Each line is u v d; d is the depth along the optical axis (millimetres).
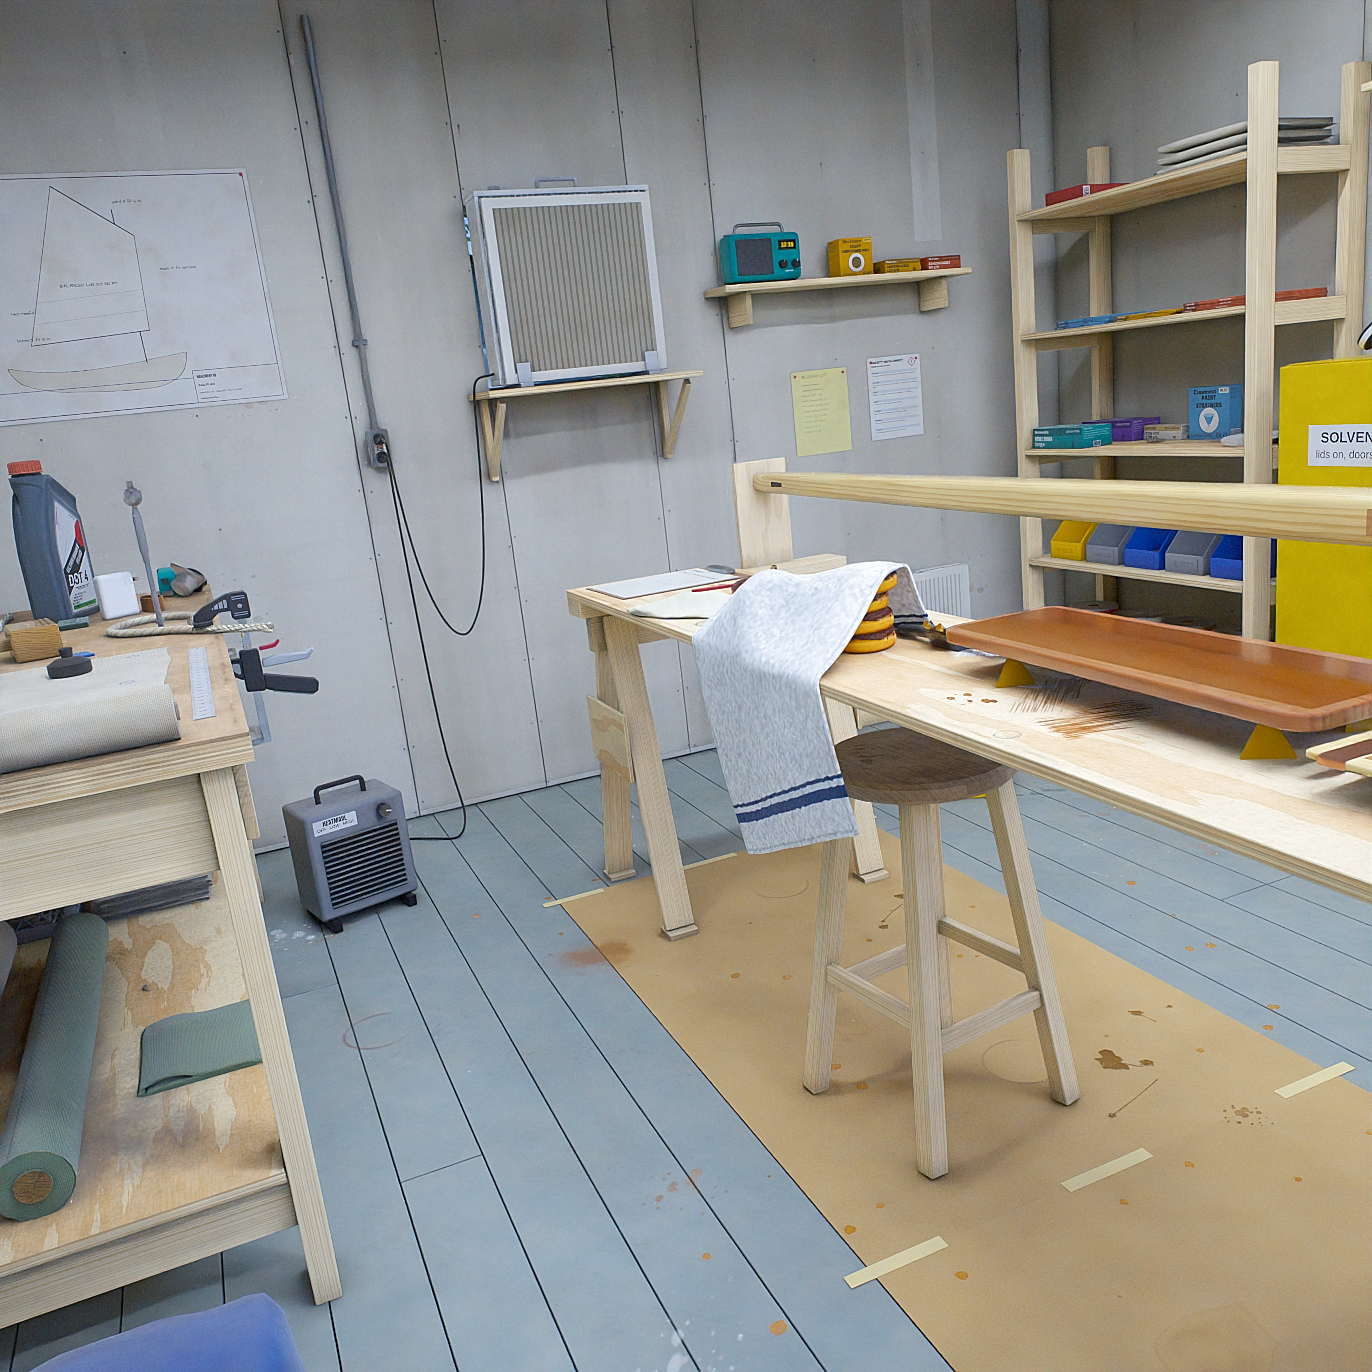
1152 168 3822
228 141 3177
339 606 3516
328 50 3232
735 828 3354
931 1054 1797
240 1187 1621
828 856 1949
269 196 3240
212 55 3125
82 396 3148
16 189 3006
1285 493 1473
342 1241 1827
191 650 2107
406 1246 1801
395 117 3330
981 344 4243
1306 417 2949
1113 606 4120
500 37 3403
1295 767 1150
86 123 3041
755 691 1858
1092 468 4334
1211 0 3506
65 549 2638
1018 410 4042
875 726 4173
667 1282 1670
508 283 3357
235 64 3150
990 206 4153
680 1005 2416
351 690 3575
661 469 3843
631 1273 1695
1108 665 1346
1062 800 3298
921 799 1736
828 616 1759
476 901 3045
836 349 4015
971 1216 1732
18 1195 1579
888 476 2331
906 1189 1804
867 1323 1560
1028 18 4075
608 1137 2012
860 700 1567
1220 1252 1615
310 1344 1629
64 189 3046
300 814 2903
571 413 3689
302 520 3429
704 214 3742
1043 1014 1930
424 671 3654
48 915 2629
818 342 3984
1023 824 3159
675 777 3855
